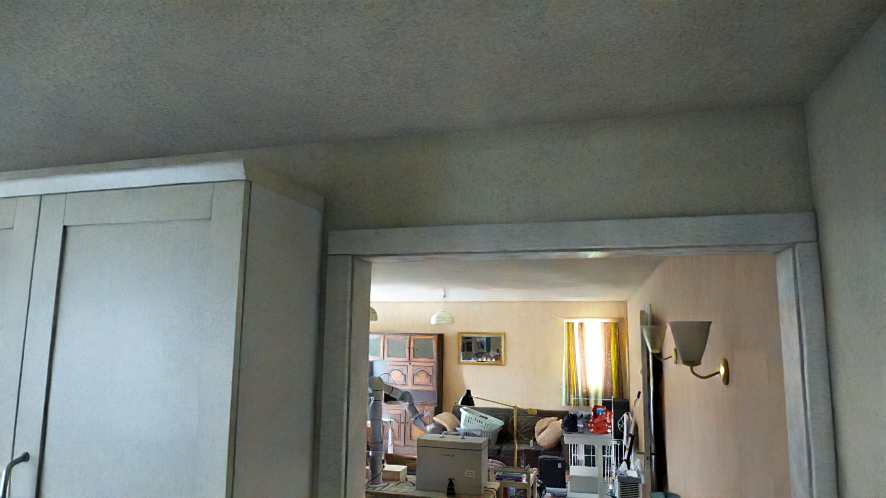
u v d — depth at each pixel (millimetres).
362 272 1370
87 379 1105
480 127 1285
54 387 1125
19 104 1168
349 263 1316
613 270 4227
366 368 1376
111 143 1419
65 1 793
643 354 3851
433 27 860
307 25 858
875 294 848
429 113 1205
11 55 953
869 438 876
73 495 1074
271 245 1142
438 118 1233
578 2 789
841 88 943
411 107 1173
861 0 766
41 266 1171
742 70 984
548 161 1241
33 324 1154
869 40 838
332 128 1301
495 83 1054
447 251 1257
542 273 4503
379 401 4035
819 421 1016
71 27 863
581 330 8242
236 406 1021
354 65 988
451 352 8849
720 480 2013
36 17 834
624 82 1041
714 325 2063
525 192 1244
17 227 1206
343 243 1326
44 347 1137
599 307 8351
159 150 1473
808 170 1098
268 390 1115
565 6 799
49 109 1195
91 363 1108
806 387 1035
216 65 991
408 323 9108
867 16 805
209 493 988
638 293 5890
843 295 962
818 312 1042
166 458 1031
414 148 1332
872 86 836
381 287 6197
